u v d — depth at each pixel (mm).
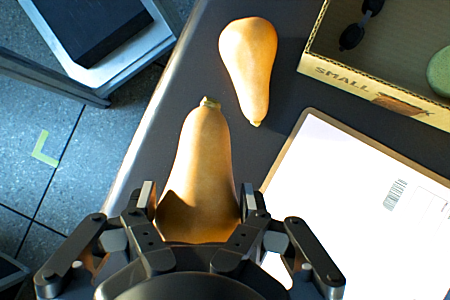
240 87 477
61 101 1431
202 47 518
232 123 513
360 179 497
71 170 1424
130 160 523
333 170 499
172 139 518
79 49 1171
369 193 496
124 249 229
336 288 179
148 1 1262
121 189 522
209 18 518
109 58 1268
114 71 1266
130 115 1412
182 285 139
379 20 498
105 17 1167
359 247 496
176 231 253
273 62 511
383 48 497
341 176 499
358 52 499
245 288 146
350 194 498
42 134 1434
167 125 519
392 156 495
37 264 1426
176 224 254
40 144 1433
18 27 1448
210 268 179
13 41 1448
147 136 521
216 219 256
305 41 508
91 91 1269
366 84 440
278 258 502
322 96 506
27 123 1439
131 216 225
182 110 518
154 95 526
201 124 266
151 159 520
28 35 1444
